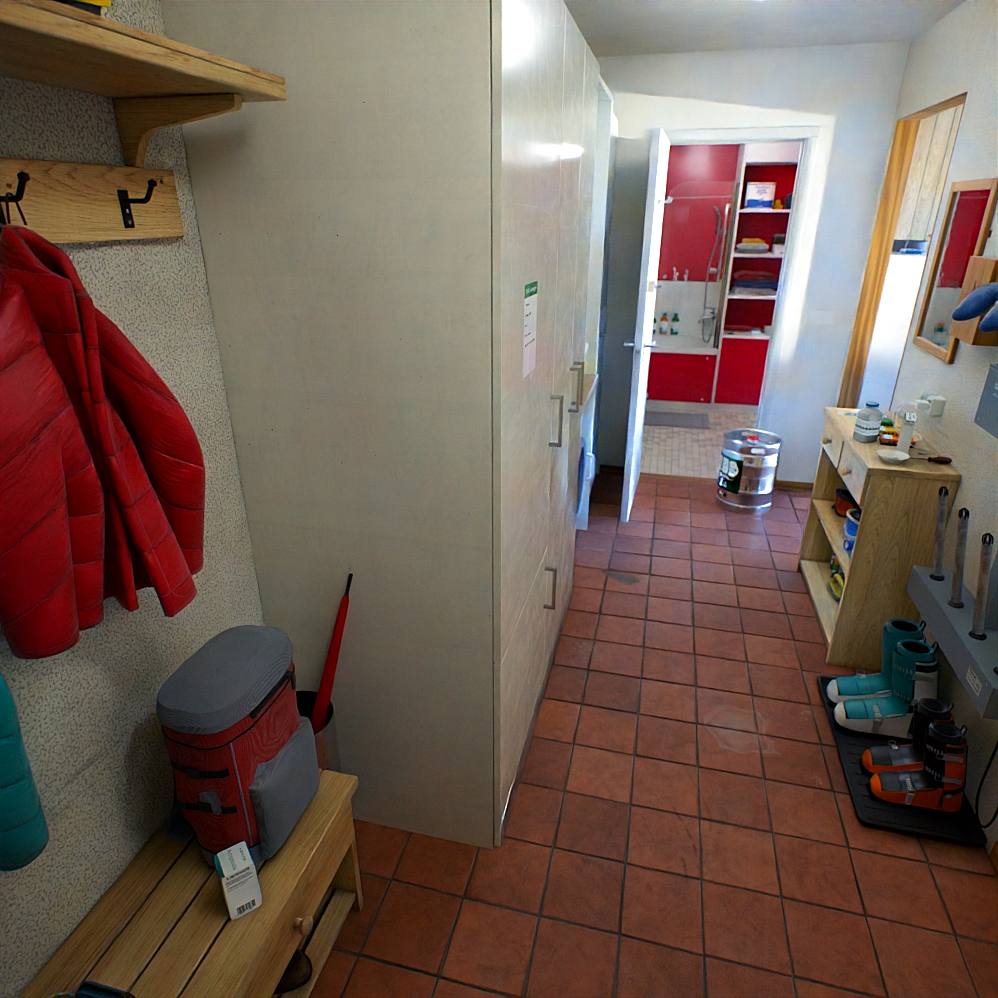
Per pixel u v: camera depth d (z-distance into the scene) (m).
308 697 1.807
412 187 1.239
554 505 2.266
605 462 4.541
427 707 1.740
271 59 1.212
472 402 1.377
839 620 2.583
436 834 1.925
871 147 3.500
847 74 3.406
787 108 3.523
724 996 1.541
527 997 1.539
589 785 2.106
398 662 1.704
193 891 1.301
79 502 1.019
